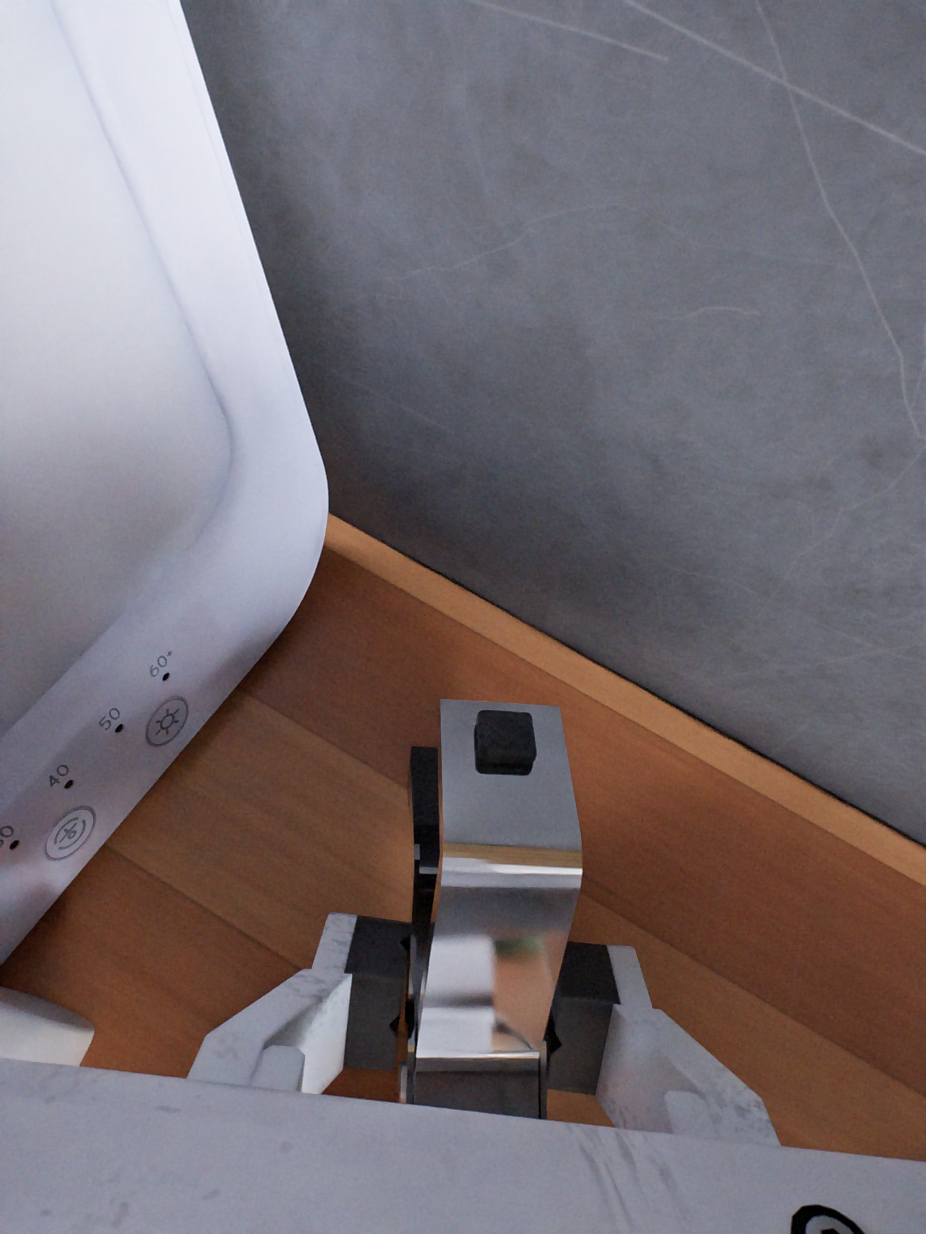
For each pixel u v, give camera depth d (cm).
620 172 9.5
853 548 12.2
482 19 8.9
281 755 16.6
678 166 9.1
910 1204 8.5
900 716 14.8
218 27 10.7
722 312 10.3
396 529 18.7
